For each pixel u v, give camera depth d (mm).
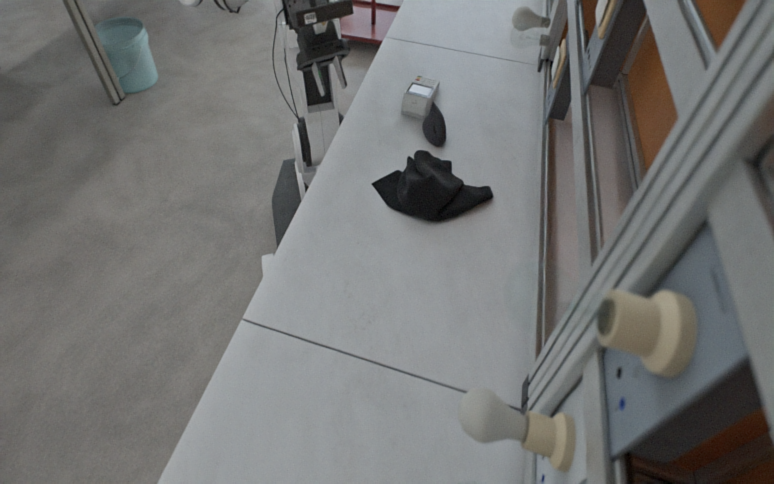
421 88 1205
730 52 302
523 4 1639
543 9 1590
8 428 1385
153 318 1637
